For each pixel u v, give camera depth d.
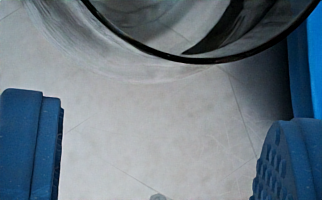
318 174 0.158
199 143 0.318
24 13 0.305
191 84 0.317
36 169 0.150
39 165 0.151
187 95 0.317
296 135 0.167
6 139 0.154
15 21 0.304
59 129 0.163
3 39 0.303
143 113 0.314
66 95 0.308
